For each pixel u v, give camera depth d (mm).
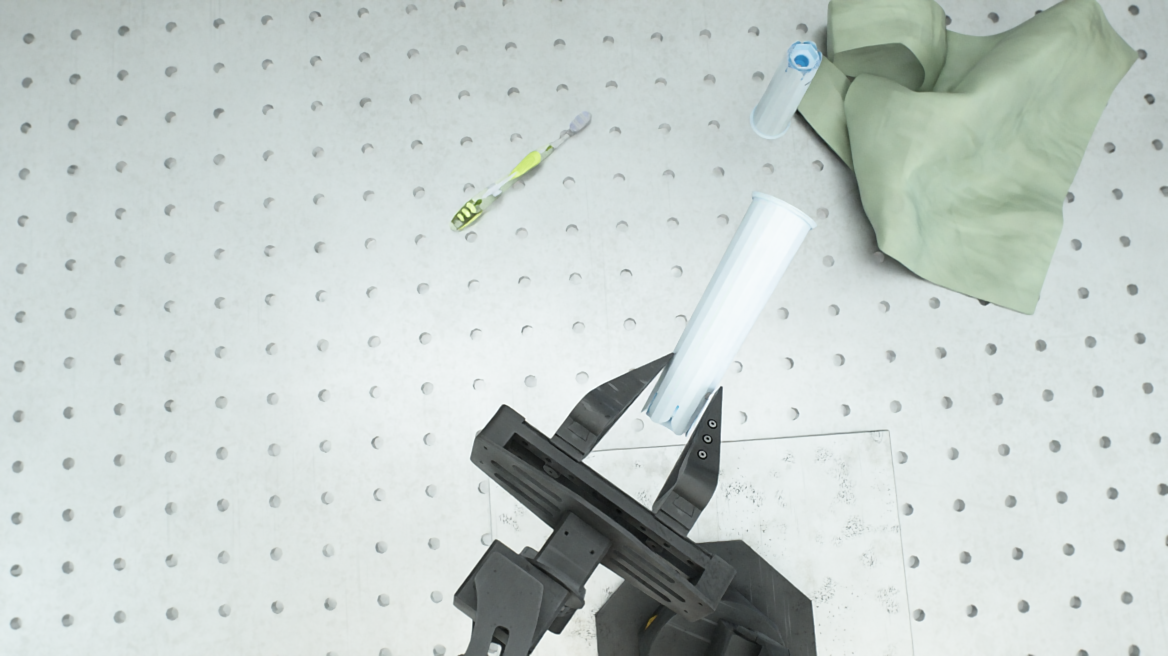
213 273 864
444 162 880
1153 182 877
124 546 827
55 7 904
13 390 848
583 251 867
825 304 860
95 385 849
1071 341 854
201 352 853
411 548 827
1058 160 871
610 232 870
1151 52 896
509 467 446
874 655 803
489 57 895
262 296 861
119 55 896
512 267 865
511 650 390
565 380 849
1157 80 892
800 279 863
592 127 885
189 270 865
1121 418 844
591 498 465
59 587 822
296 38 899
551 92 890
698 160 880
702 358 490
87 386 849
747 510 822
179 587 822
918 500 833
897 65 893
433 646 815
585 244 868
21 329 857
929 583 823
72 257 867
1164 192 886
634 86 891
